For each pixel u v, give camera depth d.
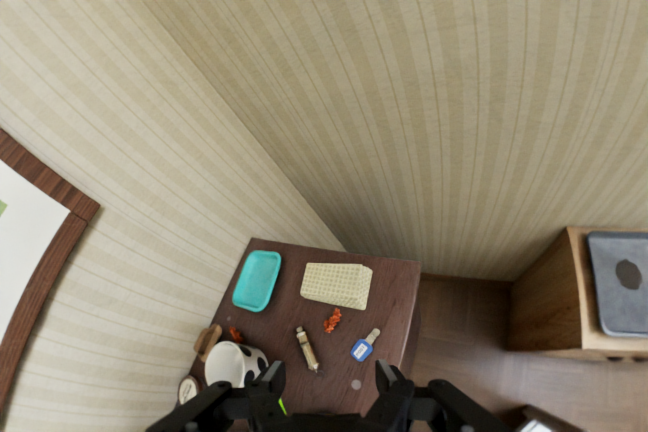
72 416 0.175
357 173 0.522
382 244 0.823
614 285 0.221
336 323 0.313
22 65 0.144
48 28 0.158
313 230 0.781
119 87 0.272
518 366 0.537
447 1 0.173
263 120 0.474
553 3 0.112
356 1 0.214
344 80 0.327
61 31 0.175
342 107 0.375
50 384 0.165
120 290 0.288
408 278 0.301
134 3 0.254
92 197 0.257
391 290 0.304
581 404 0.316
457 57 0.225
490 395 0.534
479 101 0.260
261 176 0.566
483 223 0.488
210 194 0.443
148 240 0.335
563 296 0.325
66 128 0.215
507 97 0.232
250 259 0.468
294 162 0.574
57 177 0.201
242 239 0.517
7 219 0.150
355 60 0.290
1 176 0.142
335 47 0.282
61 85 0.197
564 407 0.349
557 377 0.426
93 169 0.256
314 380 0.272
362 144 0.436
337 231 0.866
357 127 0.403
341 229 0.836
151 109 0.325
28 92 0.160
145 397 0.289
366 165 0.486
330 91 0.354
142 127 0.316
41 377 0.157
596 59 0.122
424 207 0.534
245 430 0.256
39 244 0.185
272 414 0.067
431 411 0.075
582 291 0.265
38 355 0.163
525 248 0.492
